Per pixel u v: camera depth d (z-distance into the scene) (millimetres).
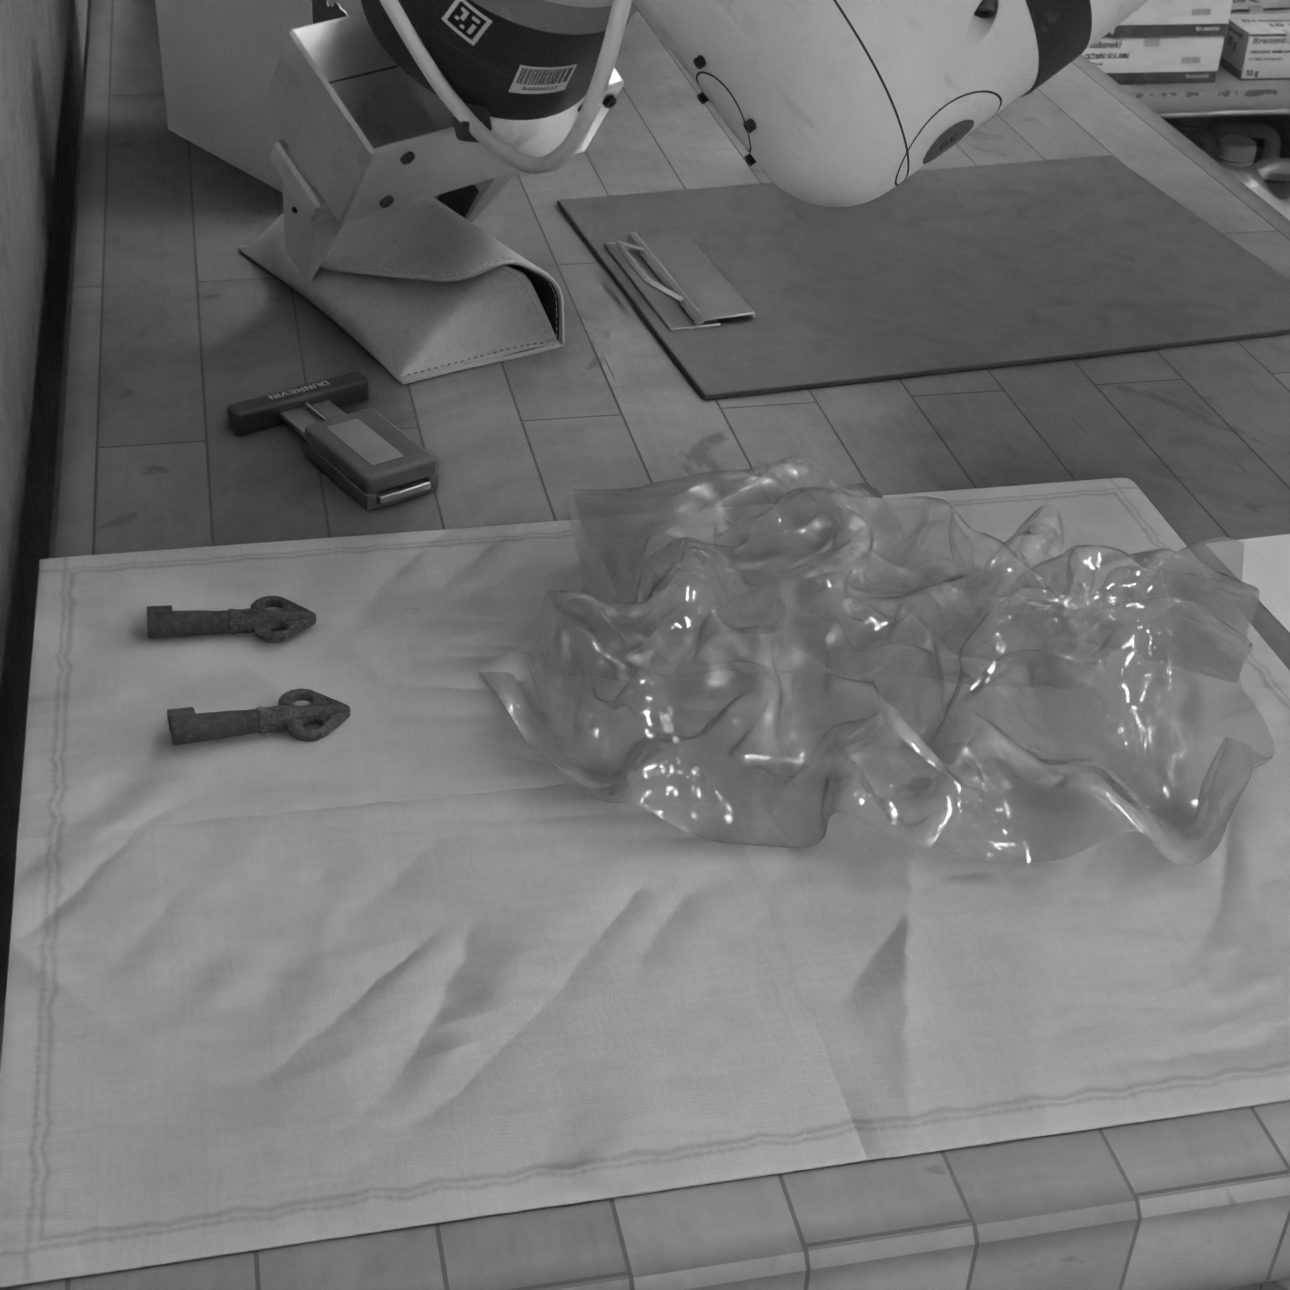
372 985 522
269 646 651
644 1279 449
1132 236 980
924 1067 505
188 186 990
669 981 528
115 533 709
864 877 567
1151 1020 523
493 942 537
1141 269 945
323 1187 465
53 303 987
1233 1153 487
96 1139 474
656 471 764
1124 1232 474
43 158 1003
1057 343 871
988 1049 512
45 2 1106
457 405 803
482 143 729
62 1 1244
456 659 650
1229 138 2486
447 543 711
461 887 556
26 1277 440
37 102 997
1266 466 789
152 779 590
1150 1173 480
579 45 722
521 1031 510
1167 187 1048
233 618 650
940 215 993
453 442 777
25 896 545
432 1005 516
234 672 638
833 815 590
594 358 845
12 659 695
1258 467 788
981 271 935
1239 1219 482
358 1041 505
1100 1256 478
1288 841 589
